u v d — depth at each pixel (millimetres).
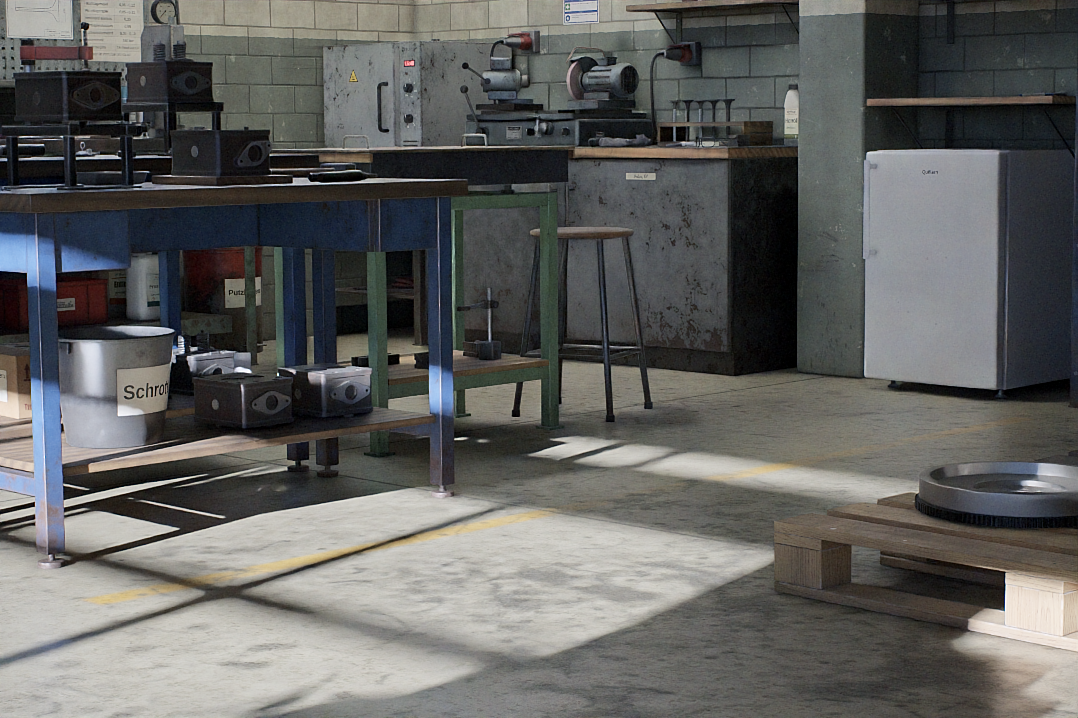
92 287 7854
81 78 4519
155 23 8595
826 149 7602
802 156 7682
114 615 3976
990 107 7504
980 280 6927
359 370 5179
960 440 6094
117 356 4642
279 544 4644
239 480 5496
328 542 4662
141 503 5168
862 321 7564
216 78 8837
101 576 4325
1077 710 3281
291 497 5236
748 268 7702
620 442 6106
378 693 3412
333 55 9125
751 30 8240
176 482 5472
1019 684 3436
